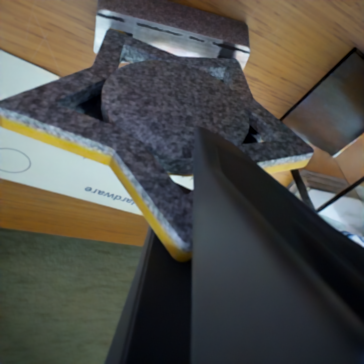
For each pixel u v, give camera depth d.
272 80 0.191
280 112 0.210
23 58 0.158
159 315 0.057
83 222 0.262
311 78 0.194
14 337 0.227
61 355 0.233
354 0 0.163
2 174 0.209
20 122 0.076
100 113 0.093
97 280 0.285
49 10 0.144
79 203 0.244
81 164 0.214
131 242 0.295
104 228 0.272
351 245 0.063
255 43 0.172
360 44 0.183
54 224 0.257
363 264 0.061
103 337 0.255
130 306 0.059
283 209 0.065
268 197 0.066
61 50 0.158
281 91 0.198
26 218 0.246
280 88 0.196
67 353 0.236
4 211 0.237
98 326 0.259
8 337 0.225
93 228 0.270
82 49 0.160
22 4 0.141
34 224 0.253
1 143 0.191
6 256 0.260
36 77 0.165
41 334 0.236
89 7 0.146
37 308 0.246
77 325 0.252
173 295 0.062
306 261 0.052
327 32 0.174
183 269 0.069
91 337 0.251
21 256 0.266
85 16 0.149
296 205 0.070
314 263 0.052
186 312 0.061
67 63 0.163
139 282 0.062
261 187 0.069
